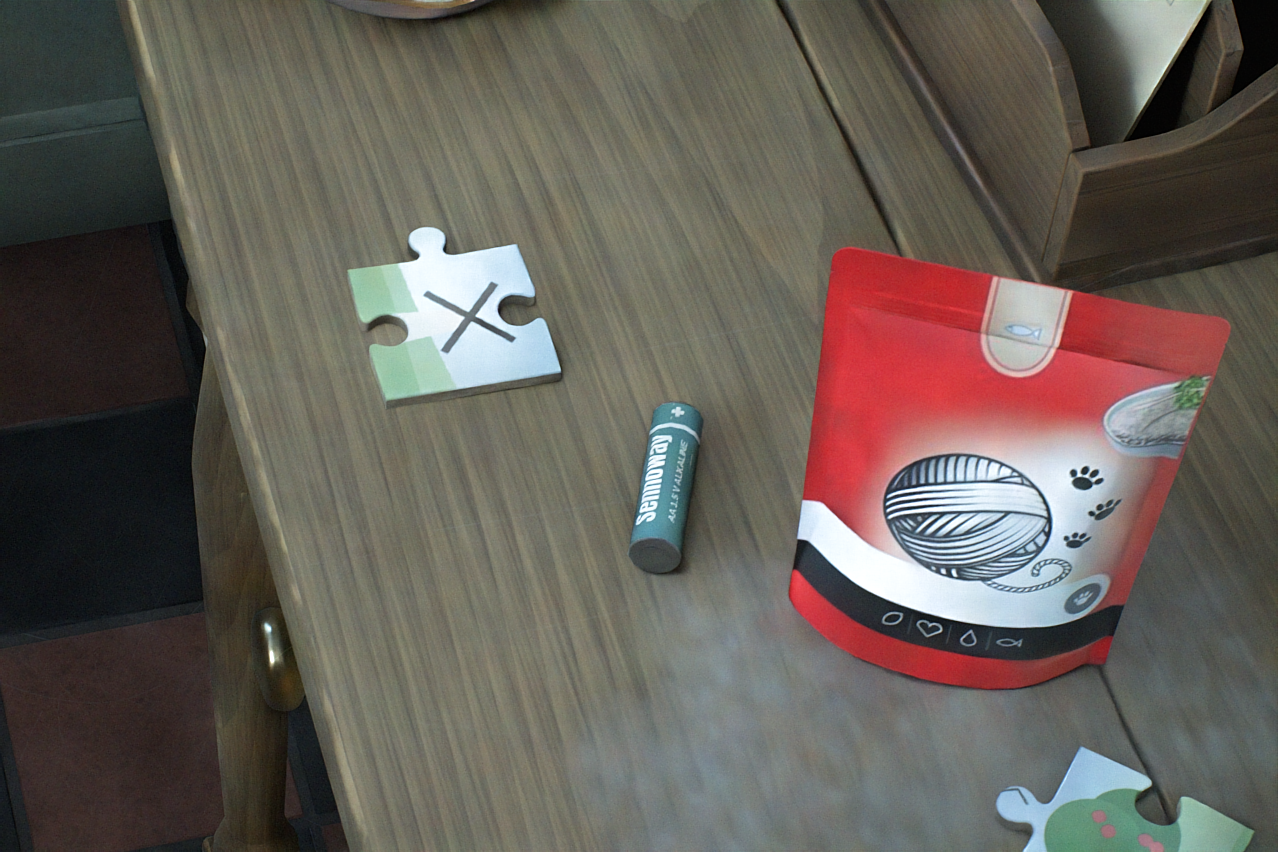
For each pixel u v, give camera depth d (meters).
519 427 0.852
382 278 0.881
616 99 0.941
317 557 0.818
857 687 0.798
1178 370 0.719
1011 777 0.781
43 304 1.970
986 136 0.910
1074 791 0.773
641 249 0.899
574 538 0.827
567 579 0.817
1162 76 0.862
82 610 1.810
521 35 0.959
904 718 0.792
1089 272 0.887
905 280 0.718
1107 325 0.713
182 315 1.971
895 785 0.778
